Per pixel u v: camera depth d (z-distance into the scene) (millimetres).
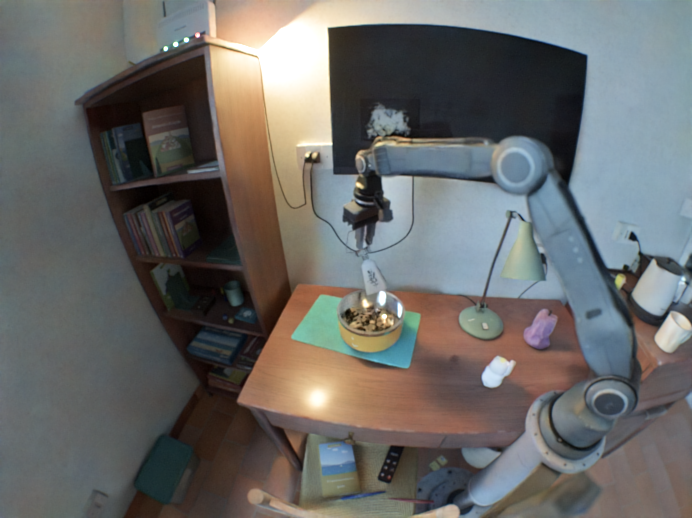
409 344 767
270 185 836
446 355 725
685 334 353
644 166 564
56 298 559
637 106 475
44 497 319
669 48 315
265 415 653
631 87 452
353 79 600
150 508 727
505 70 511
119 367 810
